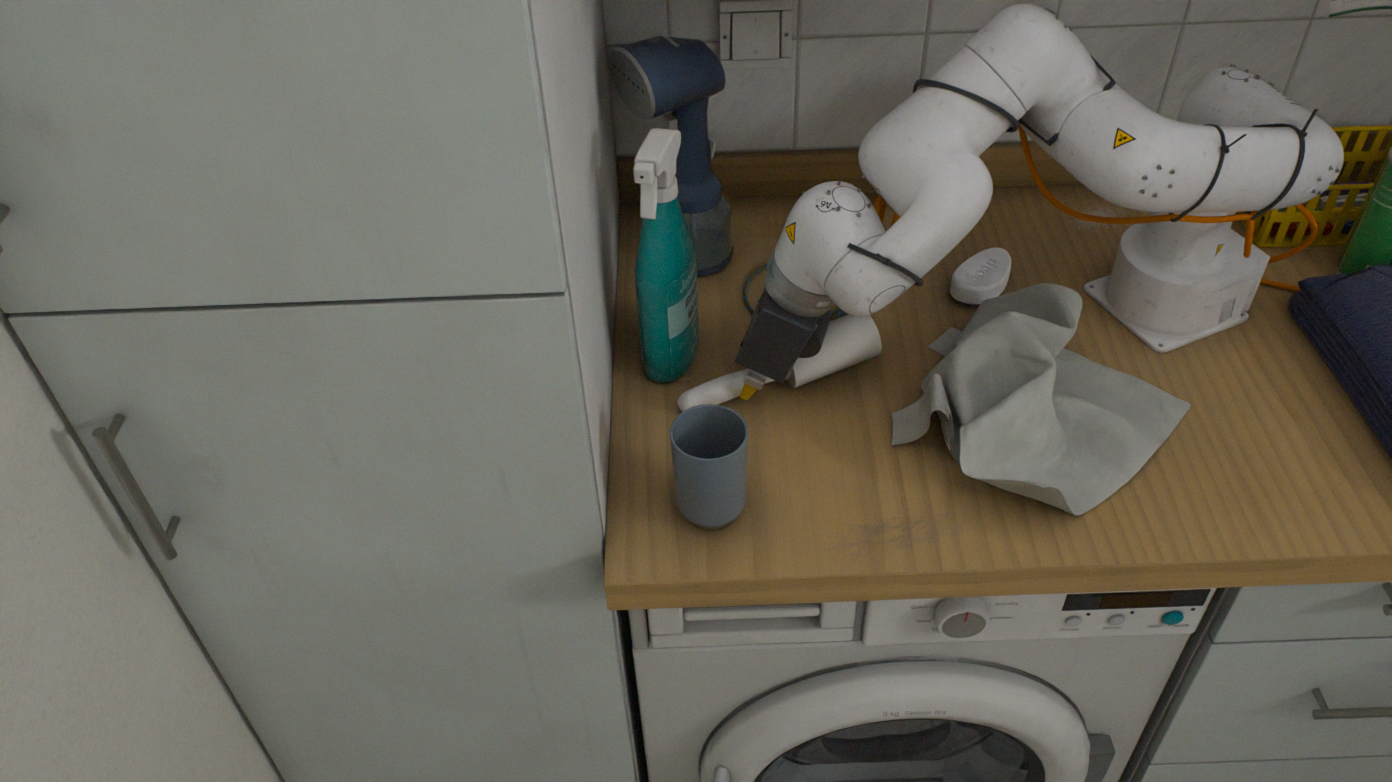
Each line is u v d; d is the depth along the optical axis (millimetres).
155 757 1039
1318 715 1213
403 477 959
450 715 1232
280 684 1180
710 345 1235
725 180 1420
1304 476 1073
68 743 900
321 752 1282
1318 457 1090
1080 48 950
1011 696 1202
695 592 1015
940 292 1290
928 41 1309
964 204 938
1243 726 1292
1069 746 1256
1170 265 1182
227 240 783
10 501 837
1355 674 1219
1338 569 1015
